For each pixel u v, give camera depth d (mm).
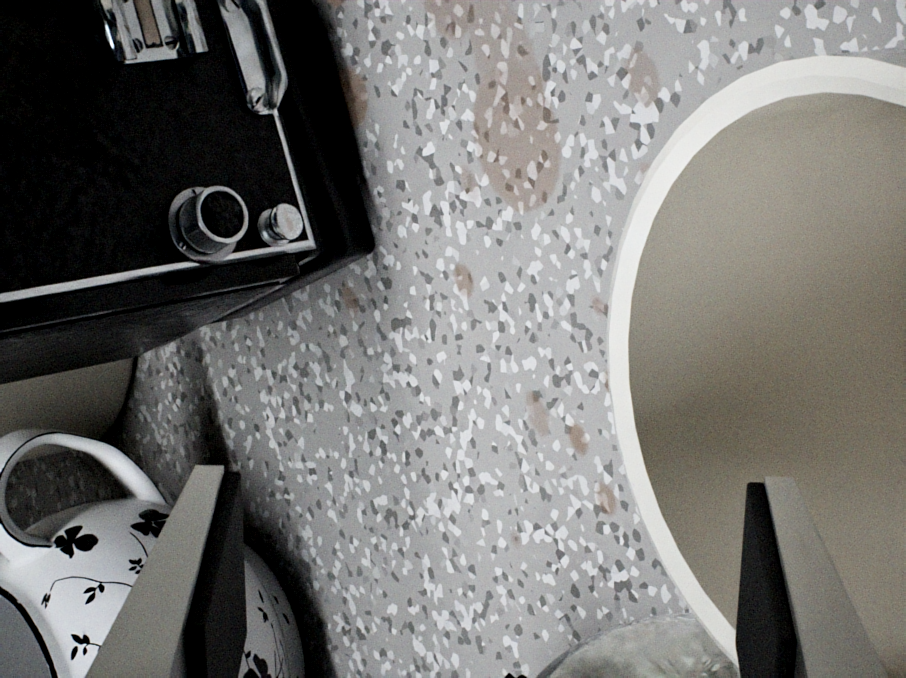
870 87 233
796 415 290
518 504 451
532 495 447
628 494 423
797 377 291
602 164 412
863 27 357
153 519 512
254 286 452
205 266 442
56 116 431
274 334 515
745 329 285
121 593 493
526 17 423
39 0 435
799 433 290
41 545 504
